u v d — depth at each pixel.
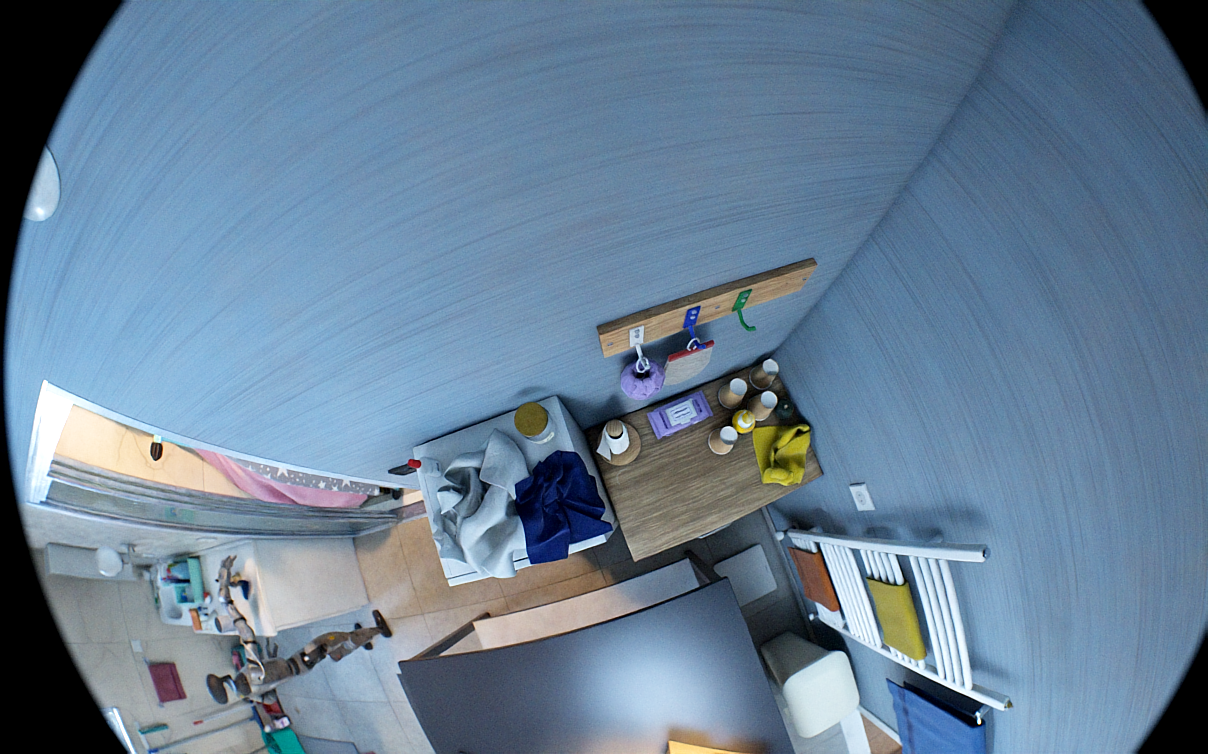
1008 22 0.159
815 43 0.232
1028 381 0.377
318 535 1.496
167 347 0.196
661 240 0.467
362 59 0.139
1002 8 0.143
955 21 0.185
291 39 0.096
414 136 0.214
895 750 1.248
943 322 0.544
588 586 1.819
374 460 0.784
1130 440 0.182
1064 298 0.278
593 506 0.743
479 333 0.502
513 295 0.456
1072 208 0.219
